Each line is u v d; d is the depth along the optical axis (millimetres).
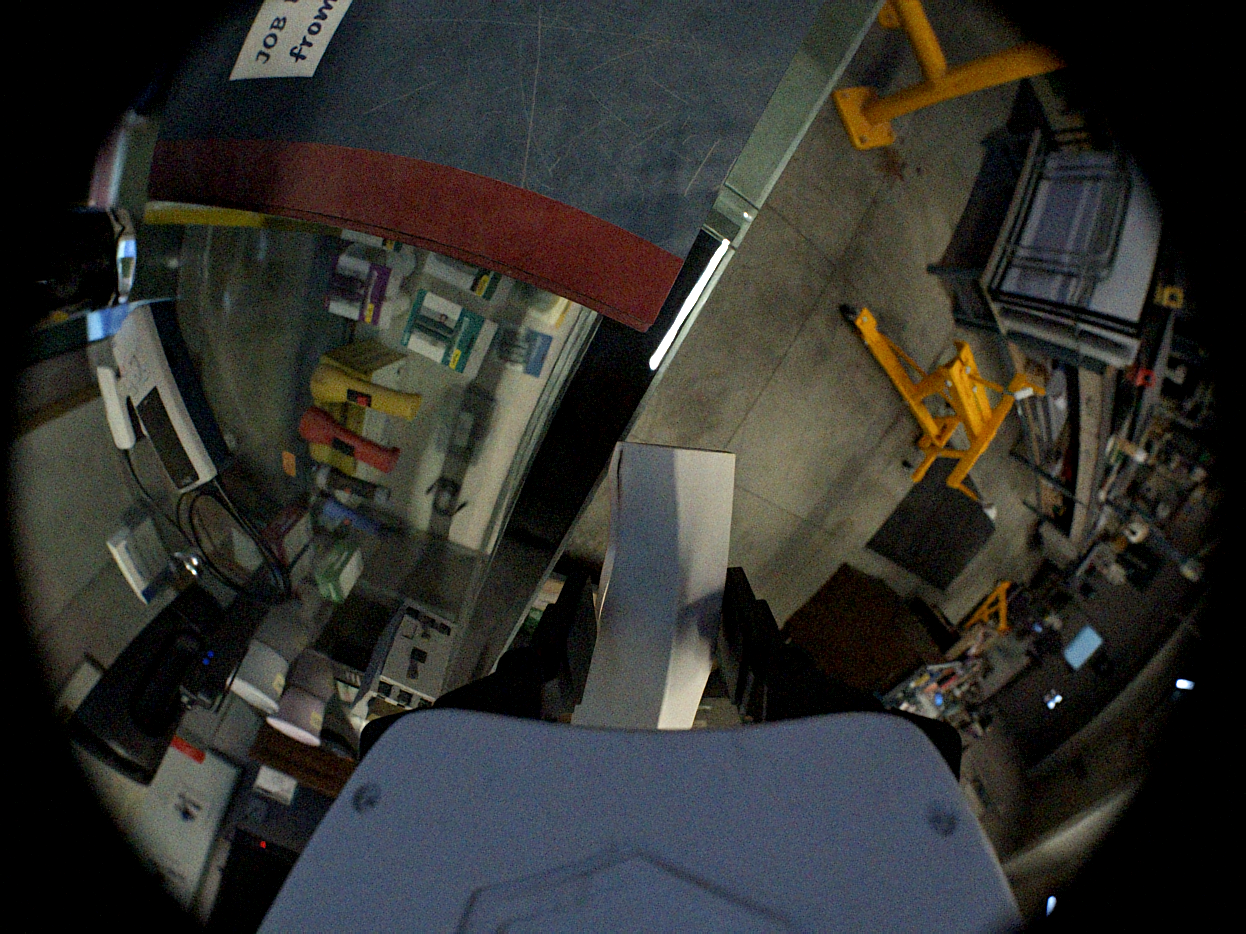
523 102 73
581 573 116
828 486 1388
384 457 388
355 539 665
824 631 1632
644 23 57
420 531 774
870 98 539
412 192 84
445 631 220
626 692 107
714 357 1056
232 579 800
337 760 491
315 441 353
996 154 553
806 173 743
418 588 670
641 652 102
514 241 100
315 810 463
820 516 1478
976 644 1440
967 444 1383
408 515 756
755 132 103
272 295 732
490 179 87
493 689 68
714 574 95
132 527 124
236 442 958
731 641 93
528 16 52
